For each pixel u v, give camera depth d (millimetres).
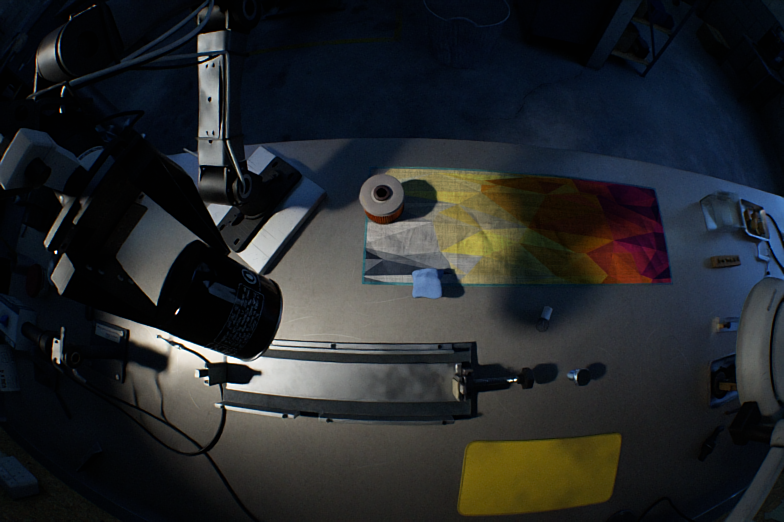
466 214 562
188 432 468
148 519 408
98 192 152
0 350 435
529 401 480
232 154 394
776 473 107
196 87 1820
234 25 324
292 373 480
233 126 392
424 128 1651
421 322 519
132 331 517
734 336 482
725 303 503
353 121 1673
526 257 541
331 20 1934
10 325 448
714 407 433
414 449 466
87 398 475
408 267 540
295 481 450
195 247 202
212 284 194
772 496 259
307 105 1716
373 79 1754
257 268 528
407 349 494
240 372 480
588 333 505
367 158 596
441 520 429
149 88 1868
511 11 1950
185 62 1912
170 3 206
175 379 494
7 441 336
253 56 1865
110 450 446
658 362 483
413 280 517
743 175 1592
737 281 514
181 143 1692
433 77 1750
